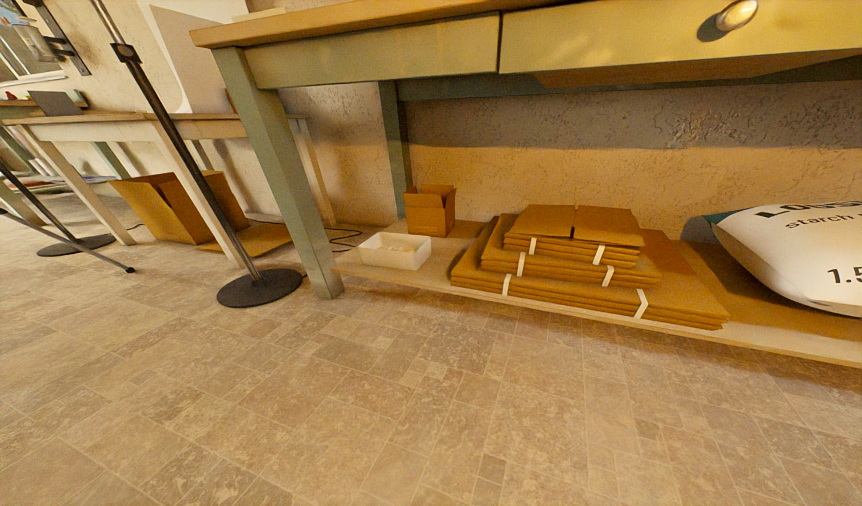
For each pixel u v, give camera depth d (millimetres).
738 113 871
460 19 423
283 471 506
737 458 509
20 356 775
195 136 970
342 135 1379
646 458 512
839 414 578
